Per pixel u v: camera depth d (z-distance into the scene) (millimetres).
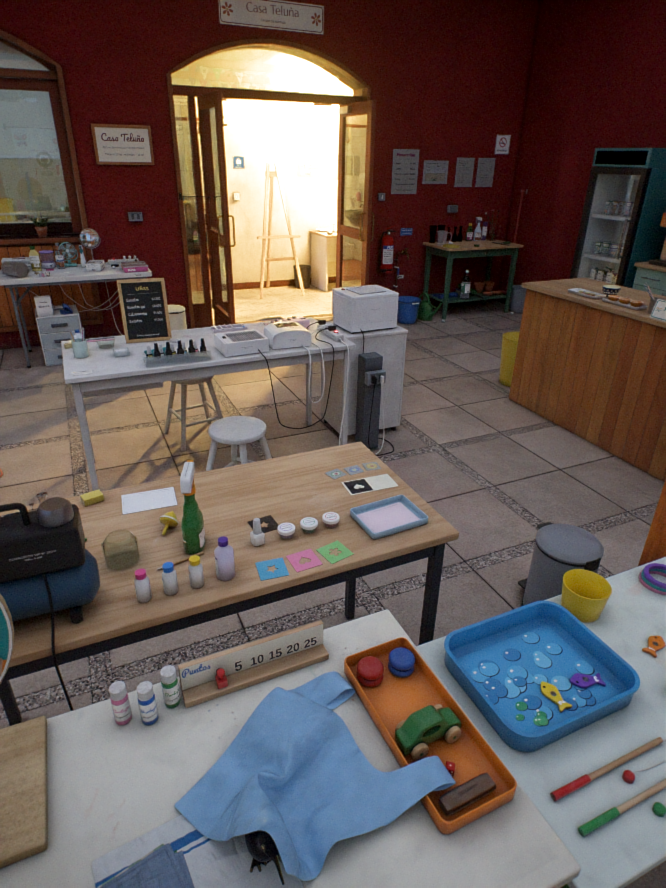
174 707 1091
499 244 6674
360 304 3450
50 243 5208
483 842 887
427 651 1434
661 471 3370
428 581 1647
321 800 934
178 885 820
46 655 1174
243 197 7491
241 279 7925
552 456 3638
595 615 1520
